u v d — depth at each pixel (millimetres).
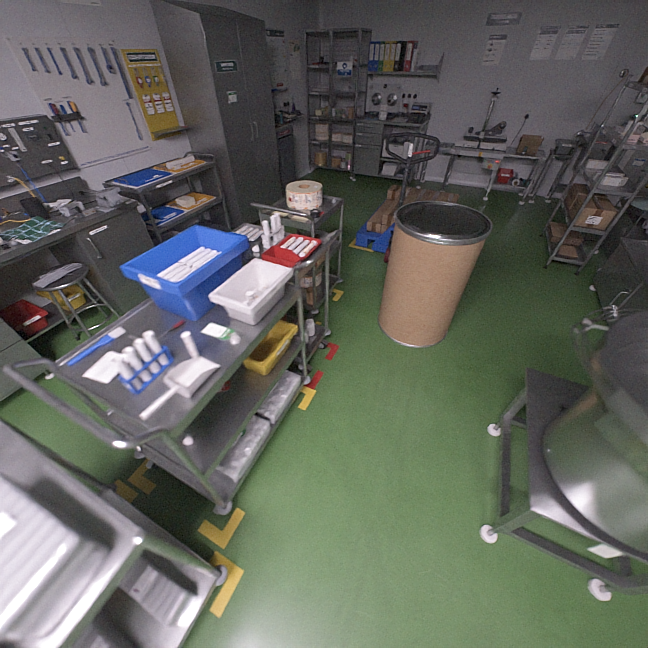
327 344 2237
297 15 3971
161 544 716
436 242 1619
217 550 1318
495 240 3430
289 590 1219
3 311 2071
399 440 1683
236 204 3256
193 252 1321
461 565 1273
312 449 1649
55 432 1736
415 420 1773
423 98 4405
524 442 1668
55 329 2385
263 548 1322
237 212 3324
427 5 3797
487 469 1563
